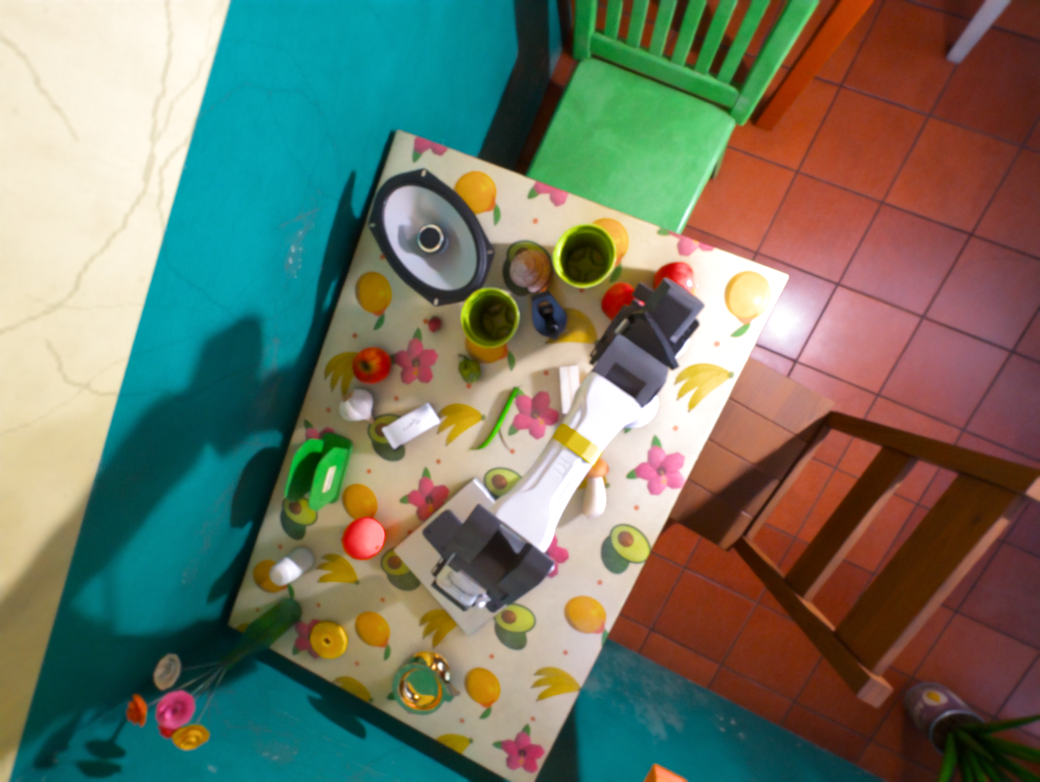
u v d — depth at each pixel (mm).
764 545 1493
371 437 882
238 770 788
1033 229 1282
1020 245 1291
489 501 836
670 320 512
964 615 1410
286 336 800
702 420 772
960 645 1420
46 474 515
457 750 917
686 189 1034
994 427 1346
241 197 595
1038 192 1272
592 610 839
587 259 774
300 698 953
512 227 796
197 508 777
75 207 432
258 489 924
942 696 1381
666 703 1414
